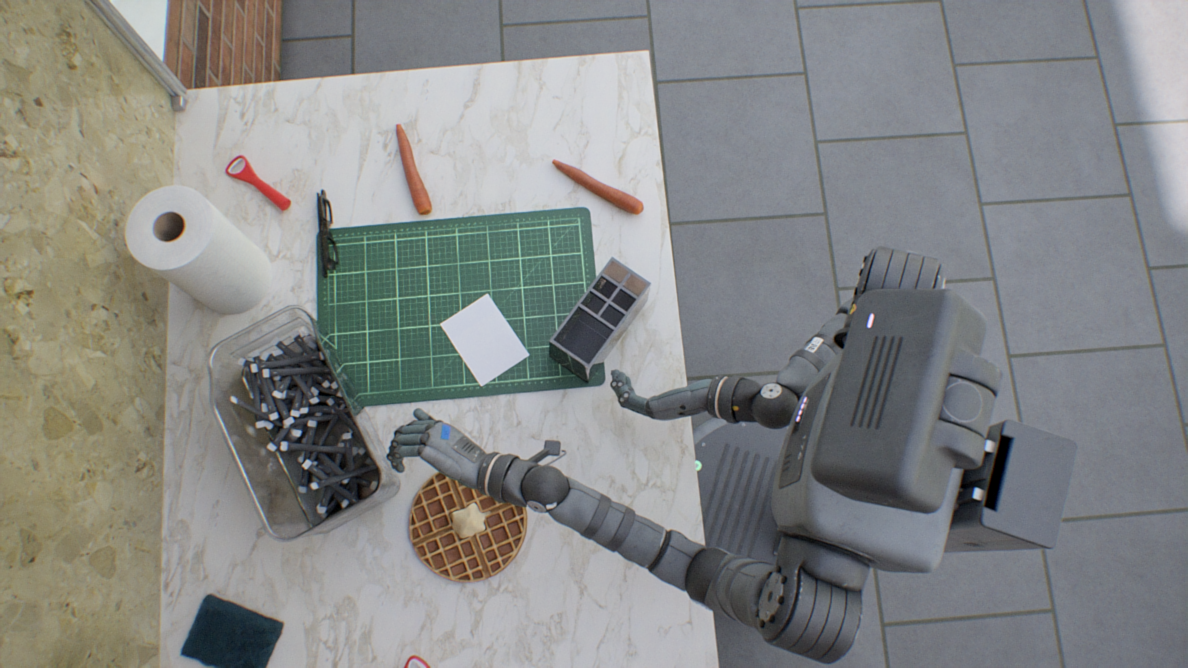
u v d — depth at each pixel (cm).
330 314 144.0
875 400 73.5
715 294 223.7
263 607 133.1
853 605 91.1
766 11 243.6
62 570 109.4
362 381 141.3
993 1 244.5
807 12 243.5
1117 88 237.9
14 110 107.5
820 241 227.2
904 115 235.9
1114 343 220.5
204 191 149.7
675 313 144.3
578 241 147.0
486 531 134.2
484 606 133.2
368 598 133.4
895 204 229.6
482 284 145.2
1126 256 226.1
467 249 146.7
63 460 111.8
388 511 136.6
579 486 119.6
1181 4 244.4
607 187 147.1
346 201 149.1
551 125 152.5
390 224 147.8
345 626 132.4
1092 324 221.7
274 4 236.4
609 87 154.3
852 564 91.5
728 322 222.0
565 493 119.0
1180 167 232.2
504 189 149.6
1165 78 238.7
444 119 152.8
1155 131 234.8
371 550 135.2
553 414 140.3
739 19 243.0
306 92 154.2
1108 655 202.3
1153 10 243.9
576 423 139.9
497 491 119.0
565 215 148.1
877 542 89.5
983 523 87.8
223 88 154.4
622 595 133.5
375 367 141.8
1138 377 218.3
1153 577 206.5
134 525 127.8
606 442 139.2
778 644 91.5
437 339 142.9
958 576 206.8
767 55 240.3
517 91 154.1
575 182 149.9
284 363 136.6
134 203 136.2
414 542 134.4
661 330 143.6
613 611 133.0
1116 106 236.6
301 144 151.7
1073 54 240.4
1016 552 208.1
